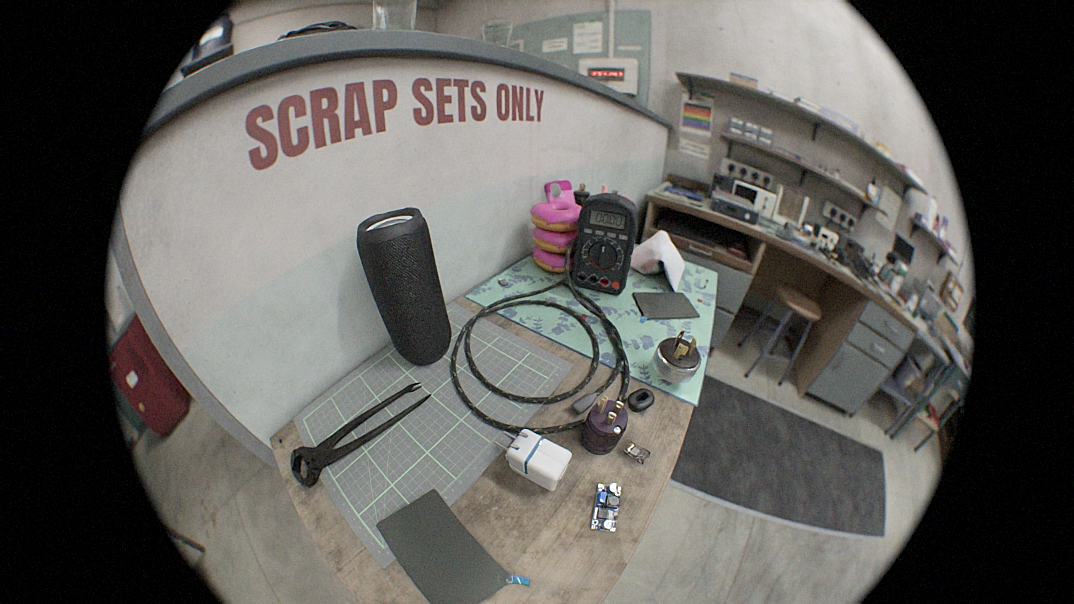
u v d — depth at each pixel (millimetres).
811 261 729
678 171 1405
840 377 770
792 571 317
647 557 574
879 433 580
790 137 836
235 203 116
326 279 235
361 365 299
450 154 310
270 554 324
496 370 307
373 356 314
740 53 718
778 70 634
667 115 1238
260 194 137
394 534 147
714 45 779
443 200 336
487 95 306
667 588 463
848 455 605
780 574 337
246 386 163
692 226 1227
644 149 1000
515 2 1132
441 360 316
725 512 646
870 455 517
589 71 1253
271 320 185
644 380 297
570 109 476
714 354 1318
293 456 171
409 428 238
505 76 310
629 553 148
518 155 418
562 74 378
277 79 91
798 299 912
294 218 179
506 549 155
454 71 244
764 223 966
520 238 521
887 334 499
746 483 717
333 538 129
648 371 308
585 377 305
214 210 97
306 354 233
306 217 190
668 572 512
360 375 286
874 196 538
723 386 1134
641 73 1140
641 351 335
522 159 431
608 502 181
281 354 203
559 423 257
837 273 652
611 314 397
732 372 1204
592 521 174
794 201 926
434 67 221
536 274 486
